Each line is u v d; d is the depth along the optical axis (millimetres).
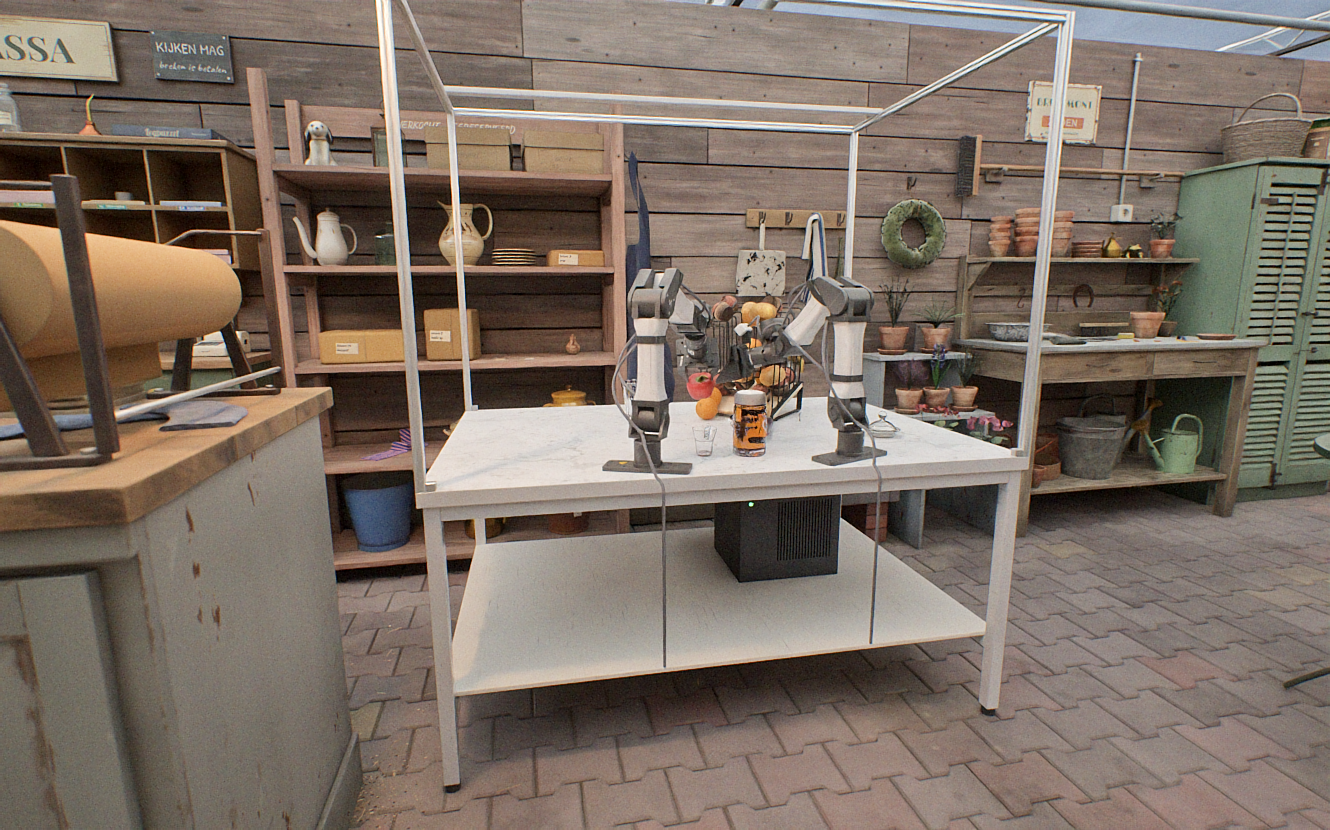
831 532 1992
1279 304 3191
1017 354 2865
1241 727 1635
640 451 1423
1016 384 3409
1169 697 1758
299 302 2610
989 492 2958
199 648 804
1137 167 3333
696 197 2877
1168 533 2959
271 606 1031
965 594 2372
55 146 2130
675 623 1723
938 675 1867
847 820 1354
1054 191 1441
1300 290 3200
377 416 2753
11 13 2257
